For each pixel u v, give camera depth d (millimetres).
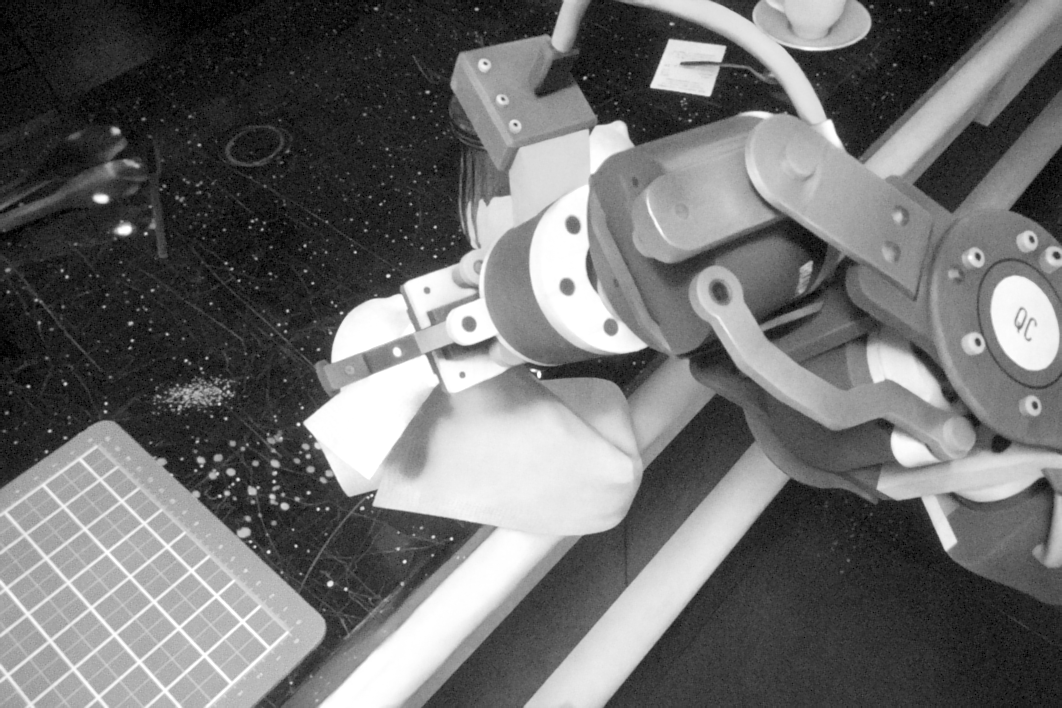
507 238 287
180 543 494
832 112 736
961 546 268
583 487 484
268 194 682
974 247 213
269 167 702
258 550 494
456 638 527
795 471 281
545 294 256
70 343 591
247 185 689
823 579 1486
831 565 1501
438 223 659
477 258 305
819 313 244
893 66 776
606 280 241
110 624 465
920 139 792
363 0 857
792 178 189
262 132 730
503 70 262
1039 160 1623
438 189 683
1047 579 269
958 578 1484
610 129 617
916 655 1404
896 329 205
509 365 309
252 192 683
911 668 1391
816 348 243
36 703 440
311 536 499
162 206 675
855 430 247
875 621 1439
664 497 1019
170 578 481
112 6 1667
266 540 498
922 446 224
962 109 838
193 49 808
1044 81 1547
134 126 737
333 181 690
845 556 1511
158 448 537
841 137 715
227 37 820
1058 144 1670
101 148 699
